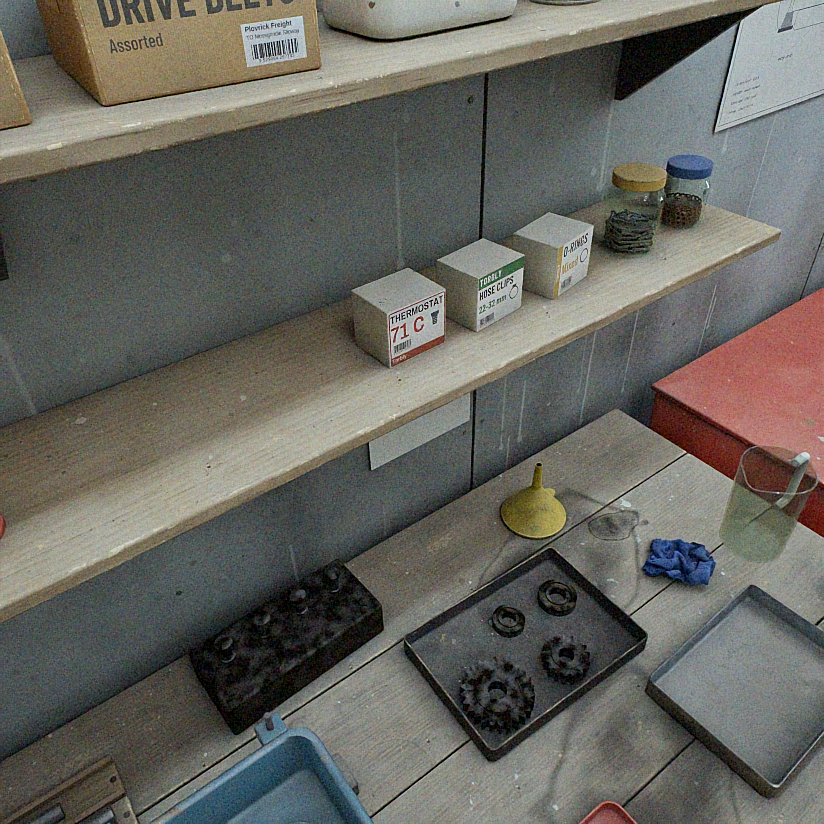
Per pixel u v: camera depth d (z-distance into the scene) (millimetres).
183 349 860
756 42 1227
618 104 1104
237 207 811
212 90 526
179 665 1076
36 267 715
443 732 985
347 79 541
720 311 1654
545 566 1196
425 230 996
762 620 1104
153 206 754
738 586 1158
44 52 632
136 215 748
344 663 1070
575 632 1096
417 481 1276
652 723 986
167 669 1071
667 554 1187
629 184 968
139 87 502
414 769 947
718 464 1467
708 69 1193
